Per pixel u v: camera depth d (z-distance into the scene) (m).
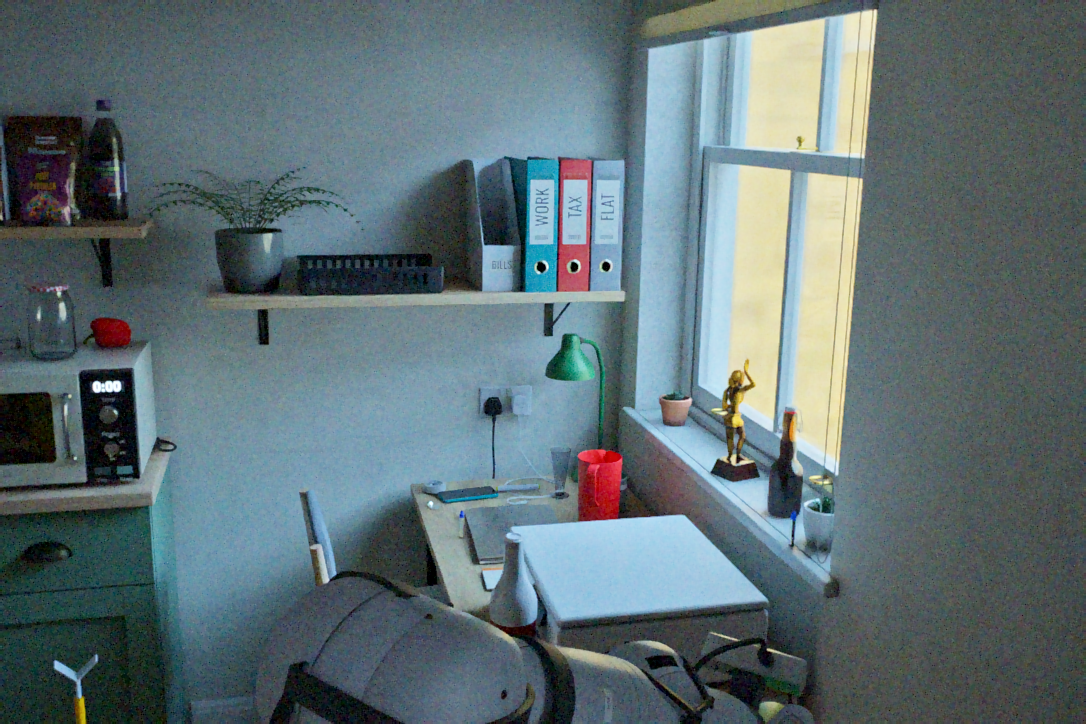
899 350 1.644
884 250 1.675
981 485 1.459
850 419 1.796
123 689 2.499
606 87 2.860
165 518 2.671
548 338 2.982
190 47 2.606
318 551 2.266
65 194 2.419
